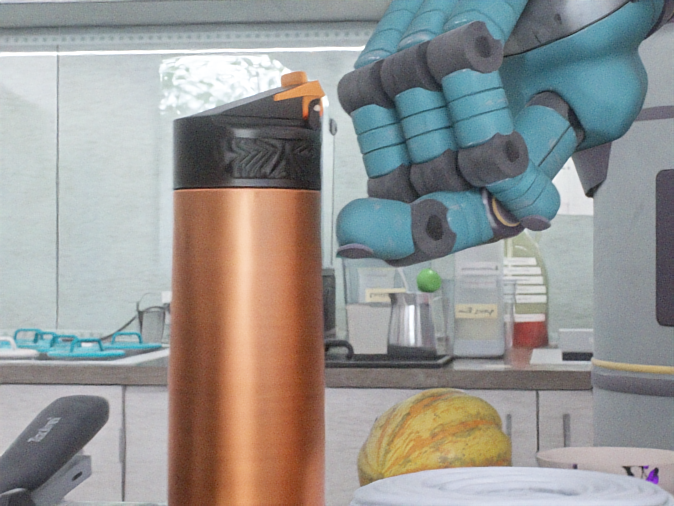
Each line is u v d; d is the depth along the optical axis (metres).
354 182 3.567
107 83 3.644
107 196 3.640
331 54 3.578
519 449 2.644
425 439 0.979
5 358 2.856
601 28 0.869
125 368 2.712
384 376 2.655
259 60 3.599
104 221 3.640
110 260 3.637
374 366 2.671
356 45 3.571
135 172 3.632
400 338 2.822
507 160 0.812
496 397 2.650
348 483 2.680
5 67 3.676
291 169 0.735
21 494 0.905
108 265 3.637
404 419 0.994
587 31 0.870
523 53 0.900
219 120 0.733
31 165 3.664
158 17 3.528
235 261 0.727
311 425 0.741
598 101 0.884
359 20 3.568
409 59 0.838
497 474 0.881
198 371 0.731
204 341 0.730
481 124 0.810
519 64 0.910
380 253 0.806
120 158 3.637
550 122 0.887
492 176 0.817
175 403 0.742
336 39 3.577
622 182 1.508
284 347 0.730
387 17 0.899
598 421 1.559
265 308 0.727
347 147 3.570
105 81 3.645
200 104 3.615
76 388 2.743
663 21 0.955
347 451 2.681
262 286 0.727
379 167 0.870
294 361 0.733
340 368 2.665
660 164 1.465
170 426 0.748
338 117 3.574
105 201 3.640
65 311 3.648
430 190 0.849
